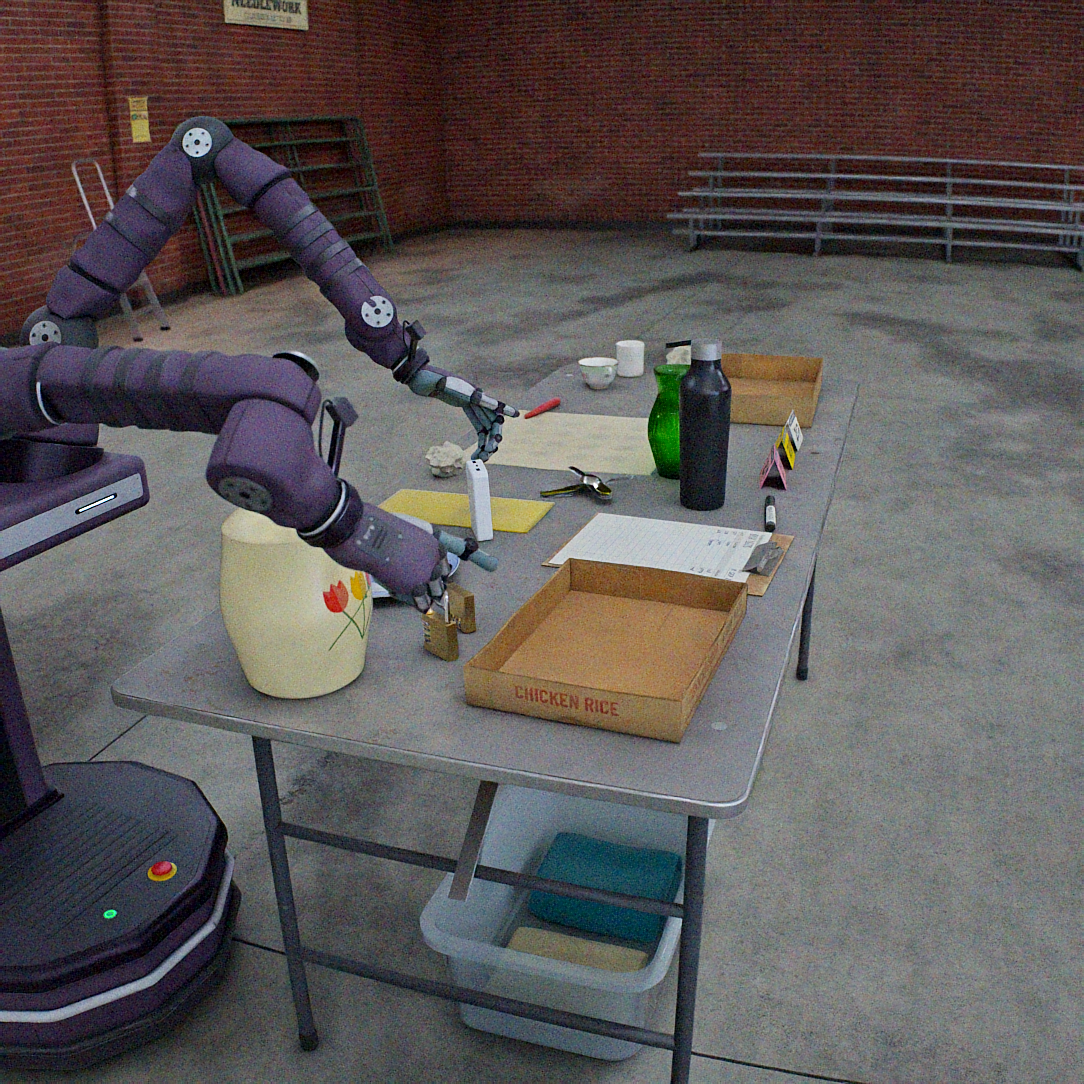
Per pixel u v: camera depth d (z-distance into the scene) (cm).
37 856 167.0
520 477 190.5
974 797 217.8
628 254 1119.1
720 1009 167.2
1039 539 351.0
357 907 193.4
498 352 656.0
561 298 848.4
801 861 201.9
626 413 229.4
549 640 130.3
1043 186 1090.0
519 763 106.1
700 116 1287.2
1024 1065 150.2
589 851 195.5
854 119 1228.0
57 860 166.1
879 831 209.2
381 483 424.6
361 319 153.4
